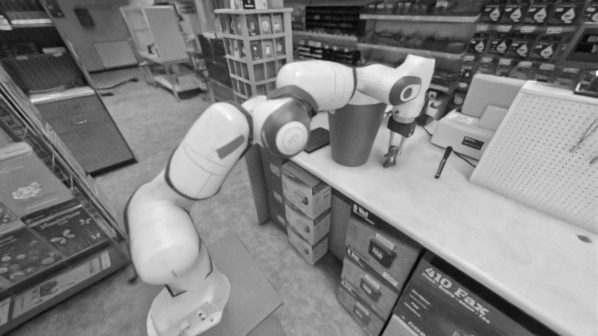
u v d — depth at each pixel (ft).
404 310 2.902
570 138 1.925
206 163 1.353
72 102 7.002
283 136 1.344
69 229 4.033
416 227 2.157
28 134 4.057
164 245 1.264
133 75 20.154
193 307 1.883
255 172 5.349
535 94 1.964
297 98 1.496
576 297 1.643
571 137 1.919
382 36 7.586
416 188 2.599
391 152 2.738
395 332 3.230
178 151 1.379
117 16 20.319
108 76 19.987
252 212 6.774
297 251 5.687
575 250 1.941
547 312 1.571
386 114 3.504
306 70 1.488
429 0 6.199
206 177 1.386
